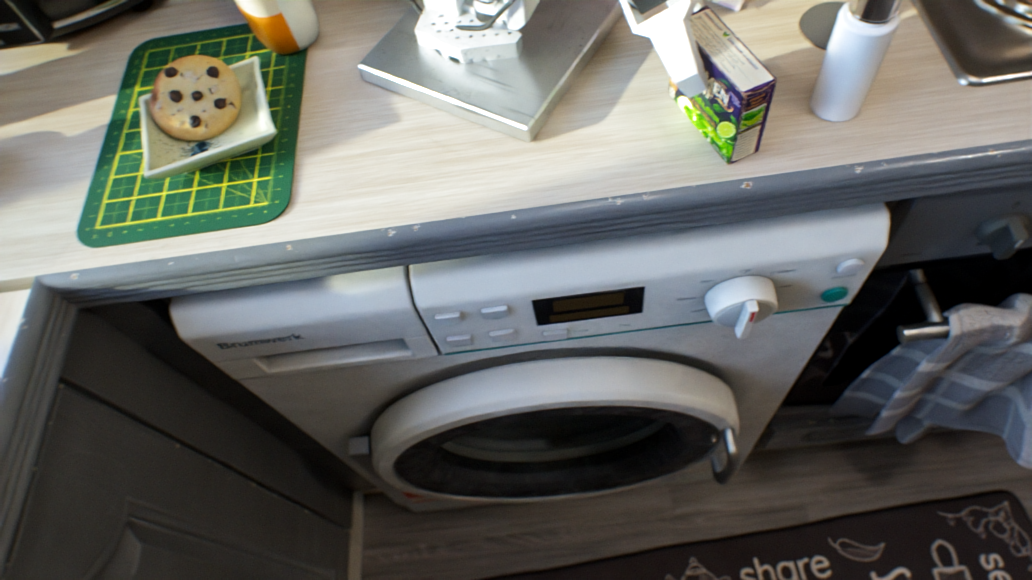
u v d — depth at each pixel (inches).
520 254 21.65
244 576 30.68
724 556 46.33
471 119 21.40
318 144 21.89
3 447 18.09
